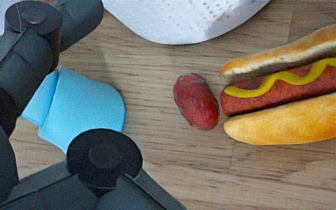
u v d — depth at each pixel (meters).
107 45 0.446
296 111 0.296
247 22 0.384
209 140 0.366
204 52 0.394
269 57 0.312
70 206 0.109
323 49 0.298
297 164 0.329
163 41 0.406
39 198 0.107
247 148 0.350
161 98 0.399
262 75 0.322
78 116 0.372
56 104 0.356
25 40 0.140
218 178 0.353
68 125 0.371
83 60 0.455
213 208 0.347
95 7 0.164
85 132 0.121
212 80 0.382
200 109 0.349
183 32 0.383
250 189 0.339
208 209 0.349
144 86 0.411
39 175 0.115
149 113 0.400
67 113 0.365
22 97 0.133
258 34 0.376
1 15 0.500
